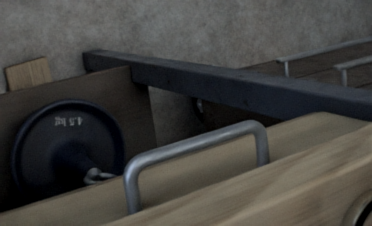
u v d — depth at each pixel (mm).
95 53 1027
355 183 283
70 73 1074
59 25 1044
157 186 376
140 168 329
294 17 1380
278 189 261
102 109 806
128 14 1122
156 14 1158
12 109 788
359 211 277
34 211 356
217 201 257
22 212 357
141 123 915
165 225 238
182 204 259
